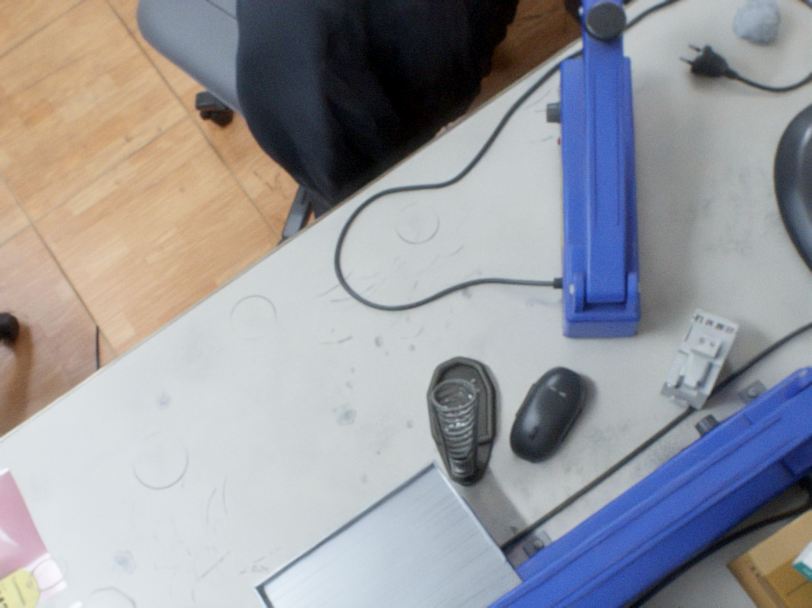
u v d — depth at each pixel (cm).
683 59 120.2
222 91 168.0
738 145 117.7
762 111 118.3
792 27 120.5
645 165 118.8
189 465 117.6
